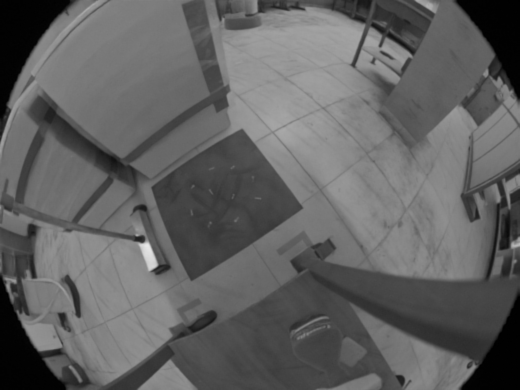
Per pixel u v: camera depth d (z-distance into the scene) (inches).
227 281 25.00
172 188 29.98
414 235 25.72
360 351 10.23
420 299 2.64
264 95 37.06
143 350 19.32
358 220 27.40
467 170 30.48
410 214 27.16
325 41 50.57
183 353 11.63
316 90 37.73
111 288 23.51
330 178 29.94
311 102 36.16
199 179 30.35
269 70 40.91
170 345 11.86
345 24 67.62
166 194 29.60
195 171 30.90
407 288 3.52
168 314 22.81
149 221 28.23
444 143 33.68
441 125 36.57
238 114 35.19
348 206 28.24
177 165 31.67
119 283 24.08
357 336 11.88
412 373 12.78
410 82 21.33
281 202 28.59
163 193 29.73
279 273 25.26
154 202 29.38
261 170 30.53
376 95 38.26
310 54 44.96
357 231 26.81
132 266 25.41
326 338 8.56
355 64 42.30
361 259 25.26
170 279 24.95
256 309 13.53
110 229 27.70
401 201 28.23
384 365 9.64
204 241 26.90
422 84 18.74
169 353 10.90
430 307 2.08
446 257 23.01
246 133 33.37
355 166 30.64
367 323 21.29
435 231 25.44
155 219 28.35
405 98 25.36
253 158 31.28
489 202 25.37
